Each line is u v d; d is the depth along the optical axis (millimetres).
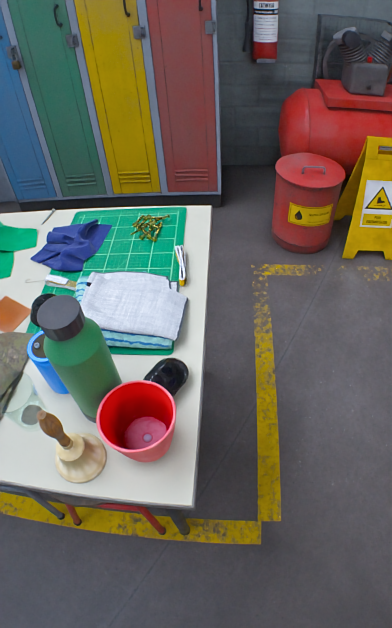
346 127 1756
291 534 1034
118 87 1706
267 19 1692
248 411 1345
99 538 1069
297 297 1696
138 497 500
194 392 612
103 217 964
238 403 1370
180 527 936
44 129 1895
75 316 428
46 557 1027
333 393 1357
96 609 915
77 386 490
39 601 928
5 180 2345
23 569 997
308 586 918
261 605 897
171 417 508
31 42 1540
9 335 708
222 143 2443
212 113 1774
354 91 1706
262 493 1136
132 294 714
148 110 1789
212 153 1942
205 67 1603
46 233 944
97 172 2085
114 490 509
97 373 486
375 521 1021
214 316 1661
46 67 1636
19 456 550
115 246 878
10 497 1166
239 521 1080
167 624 879
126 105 1776
